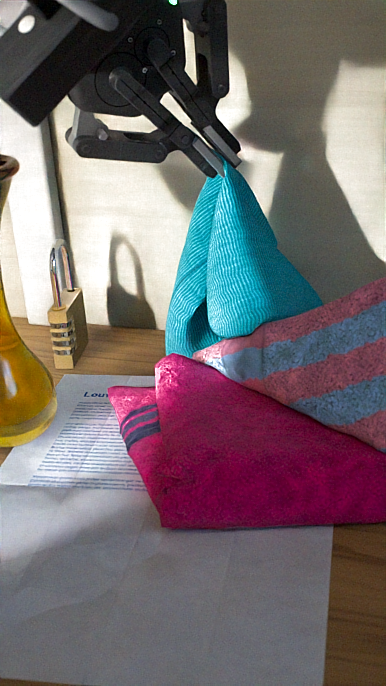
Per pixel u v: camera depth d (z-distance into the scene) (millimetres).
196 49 537
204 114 537
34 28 377
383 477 468
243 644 396
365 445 484
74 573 450
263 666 383
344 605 415
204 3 509
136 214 696
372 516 463
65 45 373
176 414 515
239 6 600
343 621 406
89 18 363
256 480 459
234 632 403
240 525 464
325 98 605
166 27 502
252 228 564
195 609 419
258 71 614
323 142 619
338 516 461
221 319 557
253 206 587
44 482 529
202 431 490
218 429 496
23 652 401
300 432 500
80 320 691
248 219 563
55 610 425
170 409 522
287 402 507
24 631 413
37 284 737
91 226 715
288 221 653
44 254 722
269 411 525
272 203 652
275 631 402
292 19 591
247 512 458
